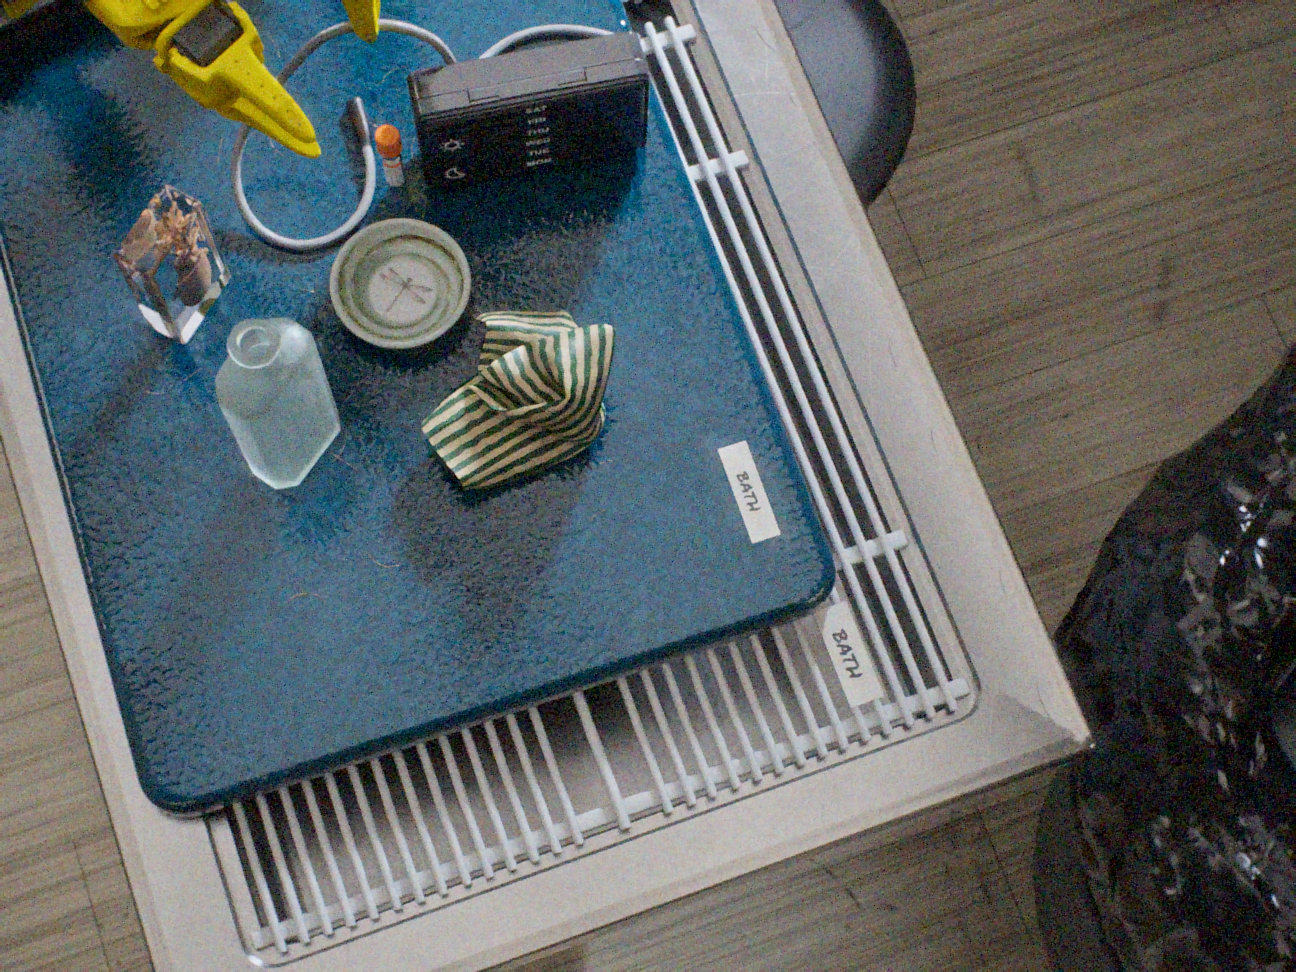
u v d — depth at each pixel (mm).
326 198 1452
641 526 1384
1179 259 2490
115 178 1453
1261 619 1389
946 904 2249
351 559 1373
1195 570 1408
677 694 1382
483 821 1480
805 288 1487
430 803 1484
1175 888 1374
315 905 1335
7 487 2368
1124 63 2570
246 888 1349
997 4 2591
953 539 1418
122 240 1439
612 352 1354
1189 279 2483
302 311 1426
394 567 1372
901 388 1451
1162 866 1383
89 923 2221
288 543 1375
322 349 1418
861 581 1537
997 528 1418
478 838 1350
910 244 2488
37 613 2323
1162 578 1429
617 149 1452
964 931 2241
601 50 1375
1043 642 1394
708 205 1632
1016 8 2590
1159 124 2545
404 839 1350
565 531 1382
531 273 1439
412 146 1466
